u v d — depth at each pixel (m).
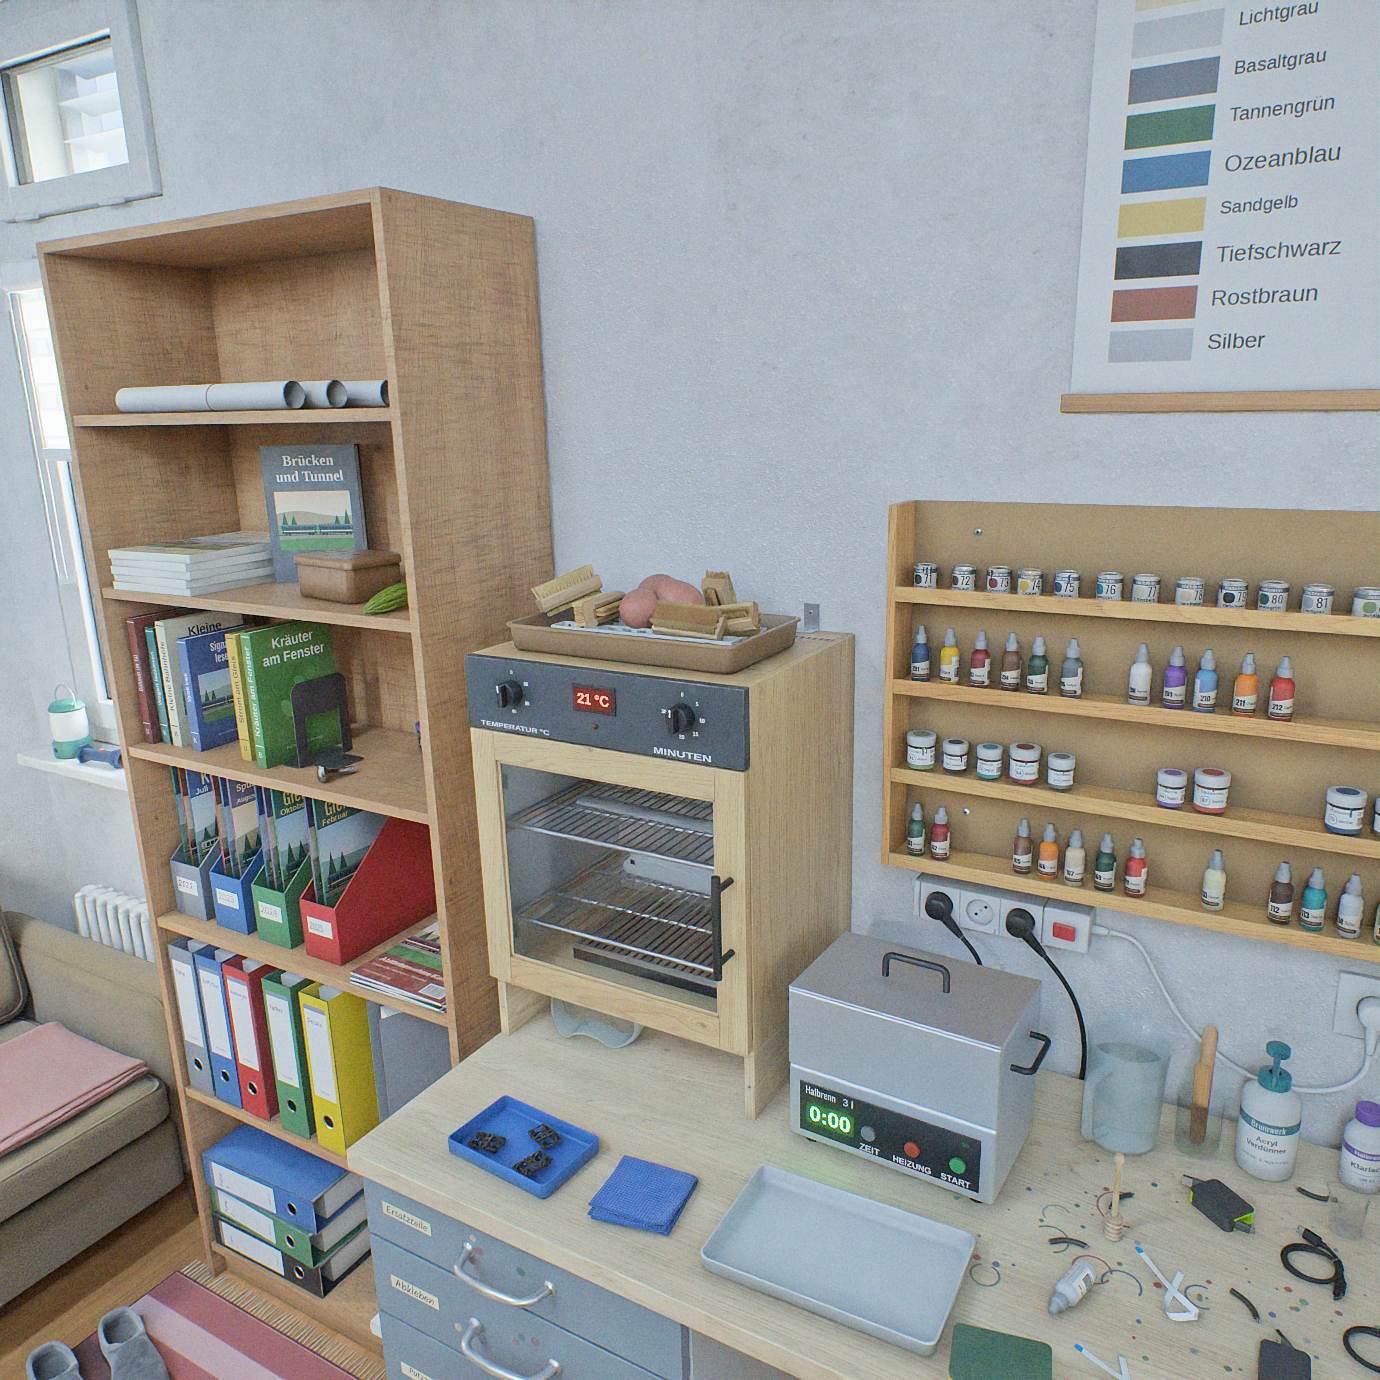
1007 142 1.332
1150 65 1.234
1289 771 1.331
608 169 1.614
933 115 1.367
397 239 1.453
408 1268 1.444
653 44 1.532
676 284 1.602
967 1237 1.231
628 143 1.587
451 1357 1.443
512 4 1.630
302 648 1.918
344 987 1.867
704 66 1.502
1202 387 1.283
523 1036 1.673
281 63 1.883
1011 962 1.586
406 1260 1.442
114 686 1.999
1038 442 1.396
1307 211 1.192
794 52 1.436
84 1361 2.134
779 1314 1.154
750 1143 1.420
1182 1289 1.173
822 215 1.468
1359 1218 1.266
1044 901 1.512
